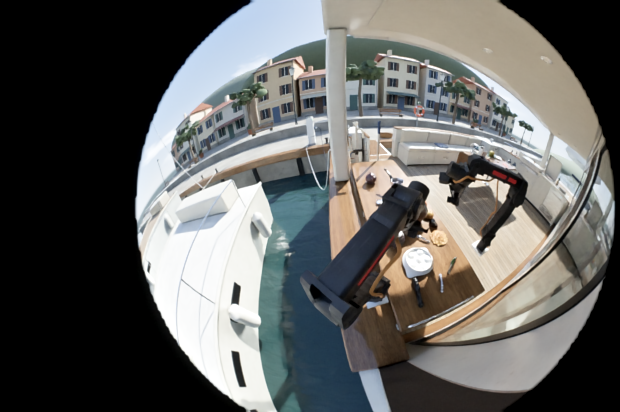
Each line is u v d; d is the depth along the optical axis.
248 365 0.551
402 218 0.261
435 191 2.650
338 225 0.904
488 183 3.063
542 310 0.697
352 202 1.077
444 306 0.485
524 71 0.334
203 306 0.589
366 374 0.329
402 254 0.692
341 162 1.161
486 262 1.492
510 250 1.578
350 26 0.444
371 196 1.036
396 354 0.382
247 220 1.972
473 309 1.075
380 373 0.272
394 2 0.174
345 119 0.952
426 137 3.452
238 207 1.998
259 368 0.710
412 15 0.277
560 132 0.889
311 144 4.737
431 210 0.940
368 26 0.450
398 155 3.758
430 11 0.201
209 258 1.125
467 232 1.892
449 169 0.515
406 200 0.285
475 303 1.122
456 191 0.590
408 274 0.603
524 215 2.178
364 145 2.923
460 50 0.579
